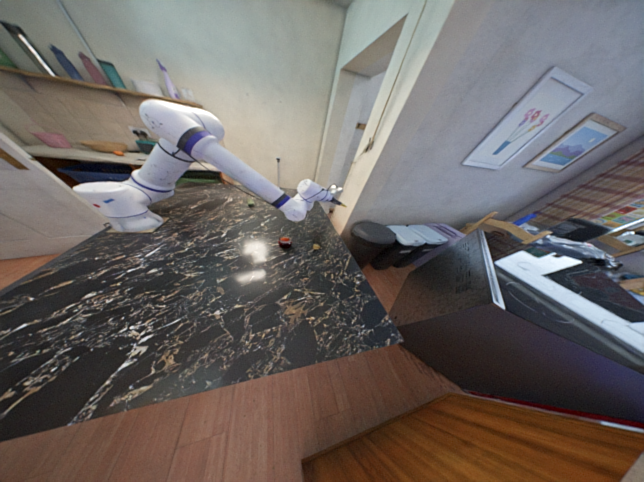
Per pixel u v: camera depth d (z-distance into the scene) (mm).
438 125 860
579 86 856
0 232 1070
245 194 1443
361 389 865
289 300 603
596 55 769
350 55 1183
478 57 660
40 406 322
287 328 516
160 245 750
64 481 548
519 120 958
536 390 611
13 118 1299
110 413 326
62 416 315
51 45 1022
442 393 900
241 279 652
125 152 1545
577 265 843
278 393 806
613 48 759
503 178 1397
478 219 1953
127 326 458
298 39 1264
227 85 1391
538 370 559
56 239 1216
